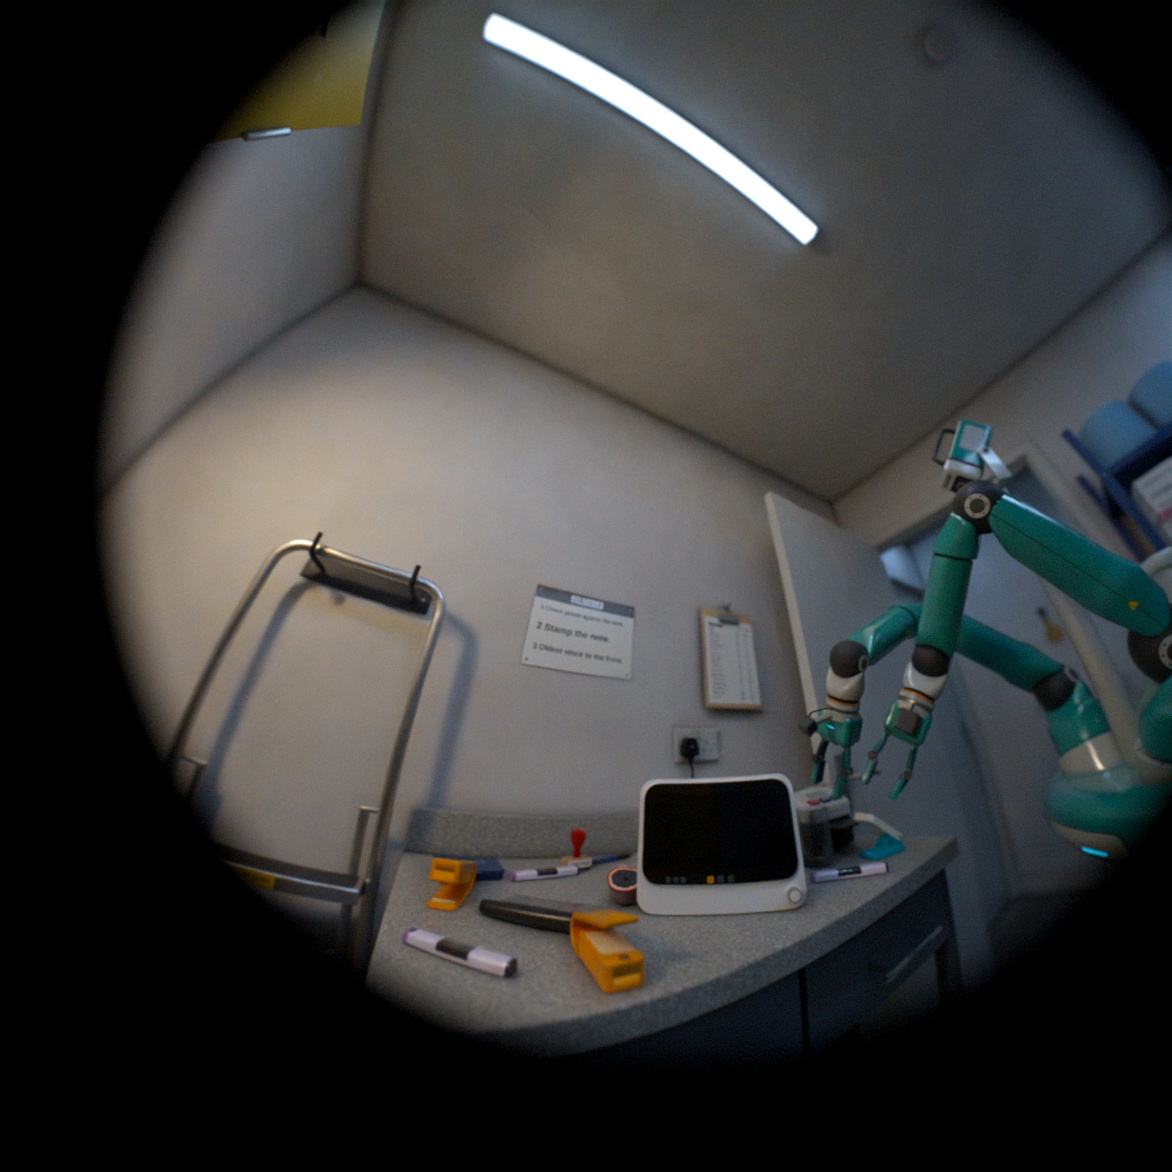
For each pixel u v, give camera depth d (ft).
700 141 2.685
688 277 3.866
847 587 4.463
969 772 4.962
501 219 3.248
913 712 1.527
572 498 3.663
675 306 4.140
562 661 2.643
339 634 1.852
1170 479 1.854
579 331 4.356
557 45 2.026
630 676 2.877
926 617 1.736
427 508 2.712
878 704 3.437
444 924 0.772
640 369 4.825
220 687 1.241
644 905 1.097
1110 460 2.447
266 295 2.187
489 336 4.323
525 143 2.704
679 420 5.543
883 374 4.850
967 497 1.606
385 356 3.245
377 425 2.811
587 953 0.701
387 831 1.272
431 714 1.932
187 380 1.659
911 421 5.537
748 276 3.852
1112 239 2.834
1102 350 3.352
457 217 3.166
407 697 1.737
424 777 1.691
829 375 4.896
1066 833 0.963
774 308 4.152
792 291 3.976
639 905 1.098
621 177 3.030
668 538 4.105
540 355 4.594
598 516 3.721
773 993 0.700
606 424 4.679
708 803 1.405
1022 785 4.443
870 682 3.579
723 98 2.481
